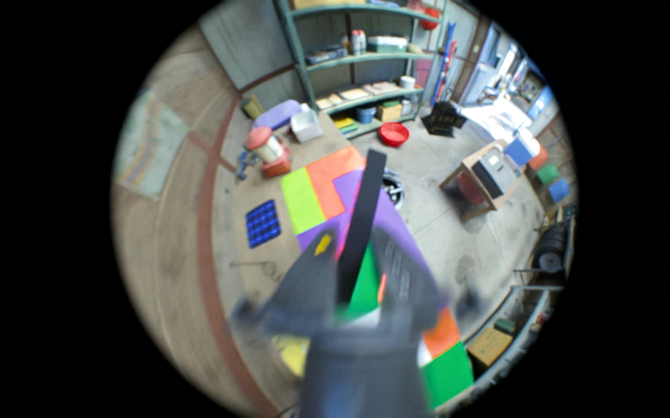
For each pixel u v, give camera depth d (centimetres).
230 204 43.7
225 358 11.8
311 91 81.9
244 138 73.2
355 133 146.3
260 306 5.5
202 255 23.2
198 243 23.4
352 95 112.3
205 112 36.1
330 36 67.9
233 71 60.1
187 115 25.2
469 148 134.5
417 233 106.5
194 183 27.8
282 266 34.0
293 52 71.3
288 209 40.6
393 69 116.3
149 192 11.5
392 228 34.6
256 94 89.9
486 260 84.3
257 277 33.2
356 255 10.1
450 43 72.2
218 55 40.7
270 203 42.1
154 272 8.7
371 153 11.7
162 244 12.9
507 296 62.2
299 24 49.8
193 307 13.8
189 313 12.0
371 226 10.6
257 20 32.9
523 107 207.3
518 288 54.7
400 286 6.0
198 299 16.2
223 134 49.3
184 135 24.2
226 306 22.5
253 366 16.0
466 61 102.1
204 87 33.9
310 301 5.2
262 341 24.9
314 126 46.2
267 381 14.8
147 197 11.0
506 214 94.8
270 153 37.2
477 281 79.4
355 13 50.0
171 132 18.4
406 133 139.4
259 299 30.6
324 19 51.3
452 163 128.3
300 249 35.4
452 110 115.5
